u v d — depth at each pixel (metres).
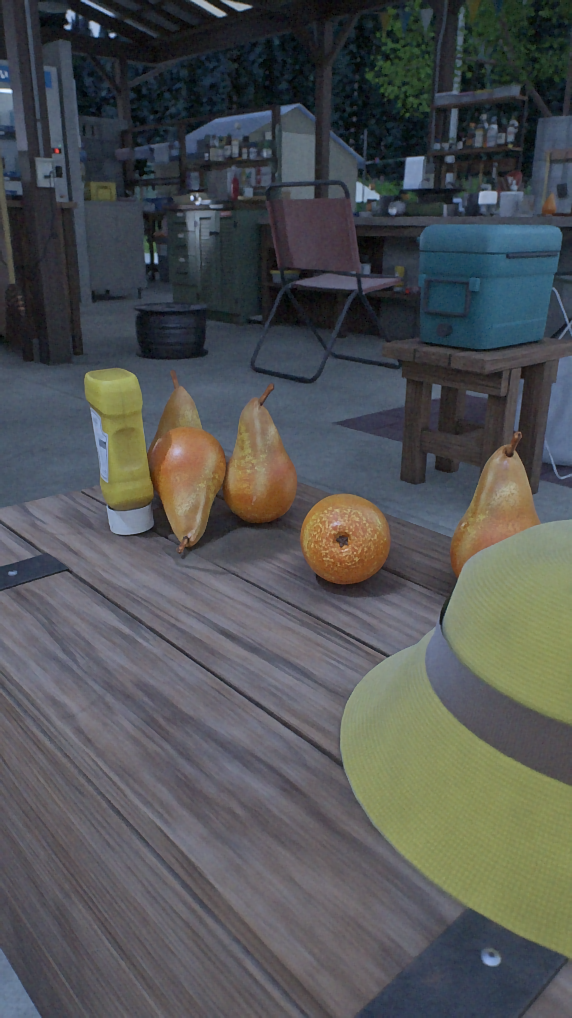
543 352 1.865
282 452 0.698
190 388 3.303
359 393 3.223
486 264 1.718
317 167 8.090
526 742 0.329
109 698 0.456
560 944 0.298
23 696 0.473
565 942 0.298
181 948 0.372
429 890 0.326
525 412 1.968
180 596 0.580
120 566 0.630
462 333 1.815
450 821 0.342
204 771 0.396
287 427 2.686
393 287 4.623
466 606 0.369
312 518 0.574
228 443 2.489
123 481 0.657
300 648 0.510
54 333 3.773
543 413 1.947
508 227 1.718
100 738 0.421
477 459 1.932
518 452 2.012
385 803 0.364
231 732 0.426
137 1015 0.448
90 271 6.615
